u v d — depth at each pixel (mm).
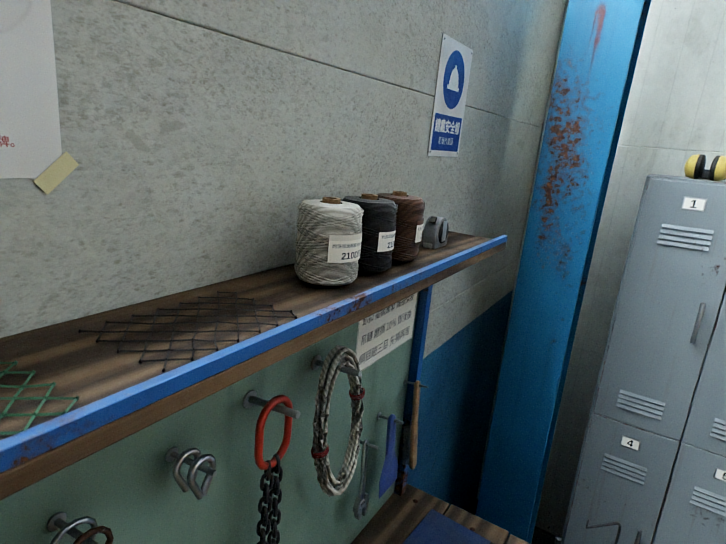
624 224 2108
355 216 704
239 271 755
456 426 2043
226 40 645
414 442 1387
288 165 800
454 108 1317
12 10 442
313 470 1041
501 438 1870
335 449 1107
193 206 655
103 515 613
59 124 493
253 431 835
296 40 755
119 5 521
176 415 679
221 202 695
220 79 649
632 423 1778
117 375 435
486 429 2567
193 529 759
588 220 1582
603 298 2201
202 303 616
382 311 1161
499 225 1954
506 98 1685
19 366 436
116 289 586
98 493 600
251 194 742
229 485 811
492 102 1573
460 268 984
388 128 1049
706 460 1680
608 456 1839
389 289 726
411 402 1404
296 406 932
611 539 1891
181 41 590
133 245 592
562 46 1536
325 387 882
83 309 556
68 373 431
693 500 1723
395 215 808
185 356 480
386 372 1258
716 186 1535
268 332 517
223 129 671
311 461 1025
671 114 1960
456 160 1418
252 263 776
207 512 779
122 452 616
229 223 716
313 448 897
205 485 665
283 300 663
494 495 1928
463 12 1244
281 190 798
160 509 692
